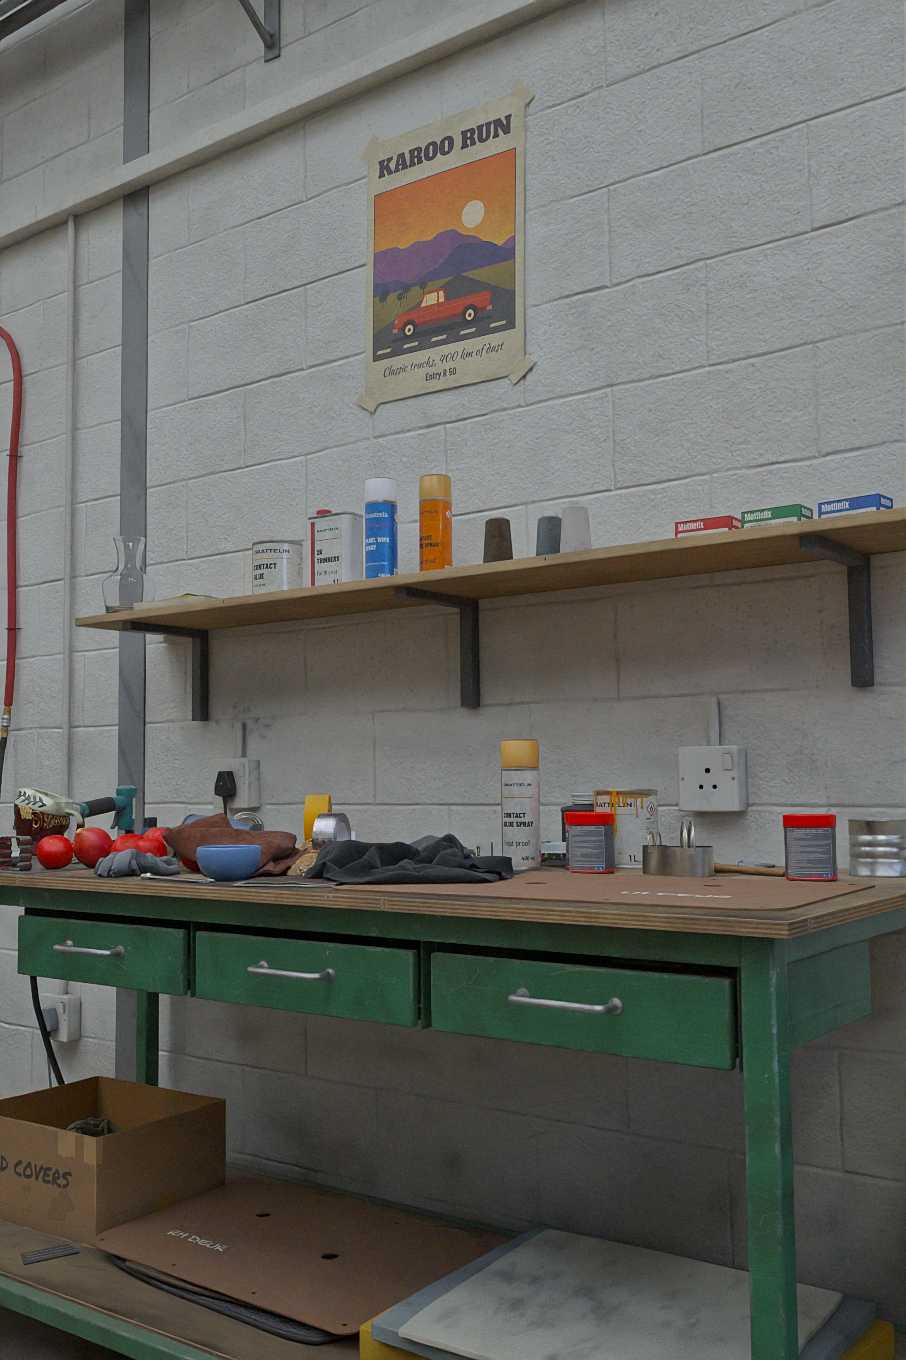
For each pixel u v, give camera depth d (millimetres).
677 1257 2022
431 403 2717
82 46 3526
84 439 3424
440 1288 1940
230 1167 2846
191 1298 2100
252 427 3041
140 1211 2440
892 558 2114
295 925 1819
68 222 3478
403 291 2775
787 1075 1401
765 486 2255
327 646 2859
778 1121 1377
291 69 3025
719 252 2333
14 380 3587
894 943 2078
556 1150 2435
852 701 2141
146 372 3279
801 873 1845
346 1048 2761
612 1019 1507
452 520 2666
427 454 2715
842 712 2150
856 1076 2103
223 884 1918
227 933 1914
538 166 2584
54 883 2098
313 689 2877
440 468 2692
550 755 2491
